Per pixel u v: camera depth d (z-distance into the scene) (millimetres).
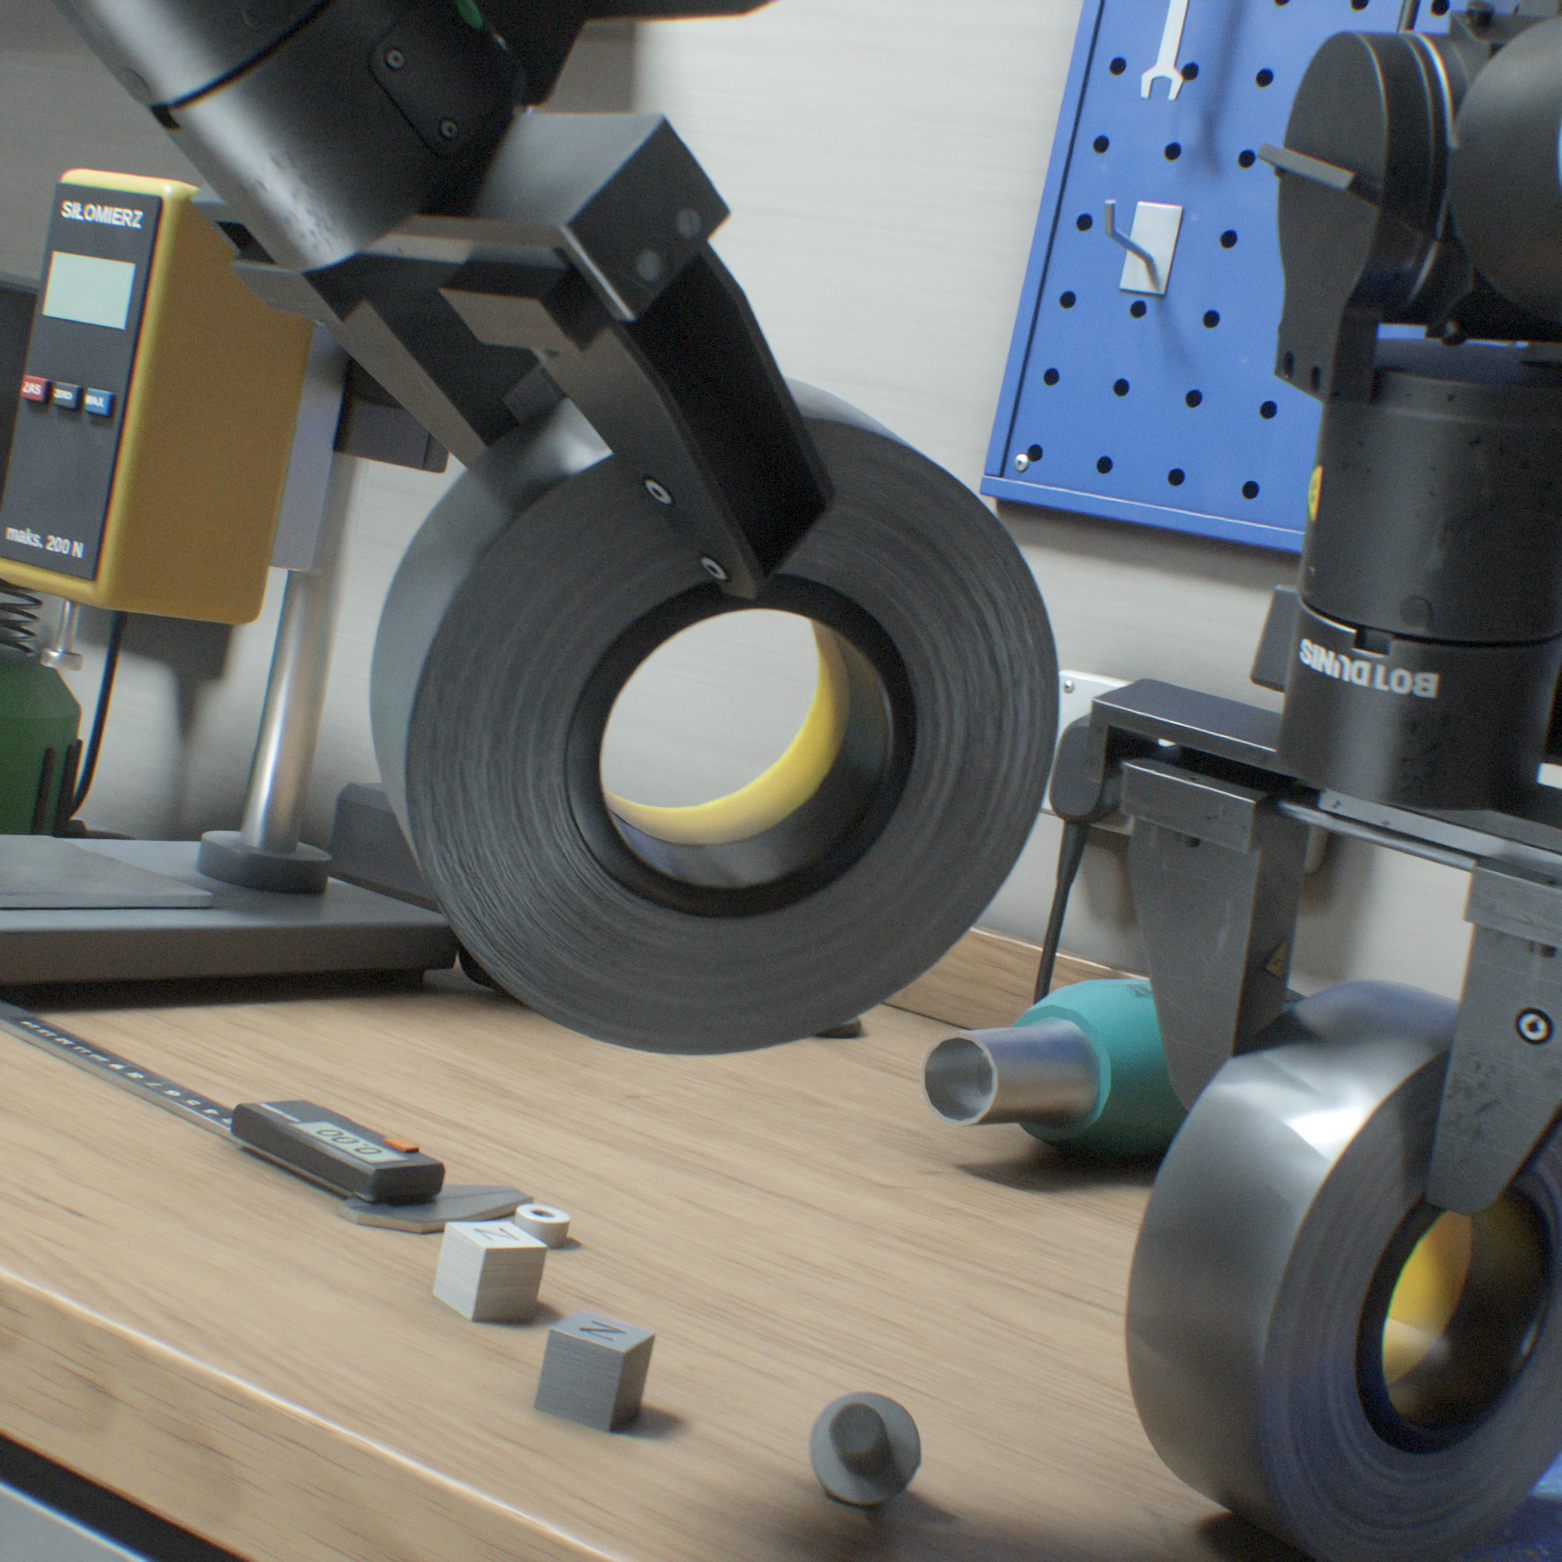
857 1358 682
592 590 478
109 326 918
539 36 447
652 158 394
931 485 491
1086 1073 951
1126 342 1201
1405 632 517
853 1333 703
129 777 1560
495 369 502
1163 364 1191
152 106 427
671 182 397
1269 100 1166
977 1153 963
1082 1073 949
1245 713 585
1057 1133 965
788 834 528
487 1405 589
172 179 1550
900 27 1286
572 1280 699
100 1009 903
